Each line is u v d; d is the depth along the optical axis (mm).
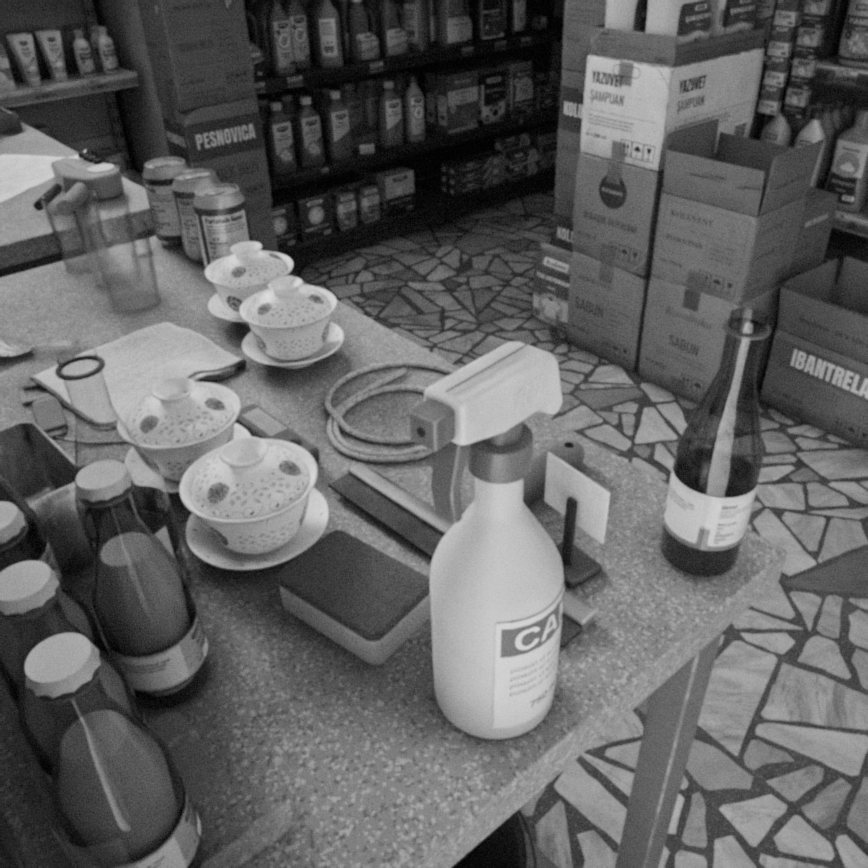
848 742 1408
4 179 1437
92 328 953
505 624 420
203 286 1046
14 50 2391
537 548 422
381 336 916
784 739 1417
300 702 507
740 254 2028
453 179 3574
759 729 1435
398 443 737
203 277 1070
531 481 651
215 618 567
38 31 2415
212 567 610
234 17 2419
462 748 477
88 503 421
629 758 1395
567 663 527
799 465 2077
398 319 2833
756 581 589
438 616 446
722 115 2207
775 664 1554
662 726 713
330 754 476
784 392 2258
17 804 453
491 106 3533
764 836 1274
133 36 2528
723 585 581
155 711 504
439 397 347
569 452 683
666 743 718
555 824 1300
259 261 912
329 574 555
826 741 1411
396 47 3096
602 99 2179
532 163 3835
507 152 3751
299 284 823
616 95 2139
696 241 2111
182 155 2561
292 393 818
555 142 3875
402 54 3128
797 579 1739
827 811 1304
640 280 2329
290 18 2857
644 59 2040
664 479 2042
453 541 430
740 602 586
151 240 1191
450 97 3366
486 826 458
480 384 354
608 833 1286
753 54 2181
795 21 2143
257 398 811
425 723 492
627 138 2166
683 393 2347
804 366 2176
